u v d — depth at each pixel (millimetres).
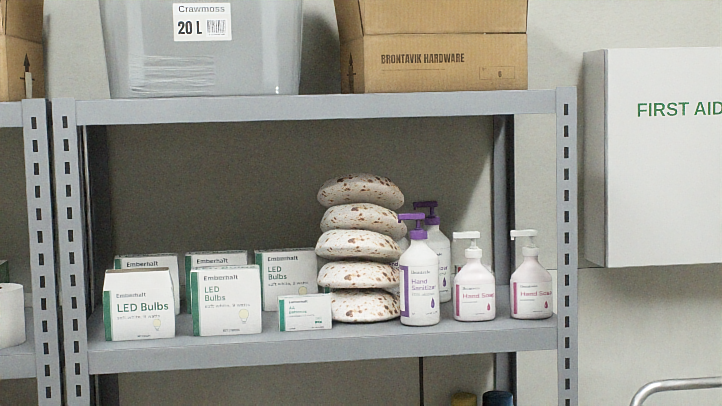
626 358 2425
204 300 1898
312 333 1907
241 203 2283
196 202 2271
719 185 2259
